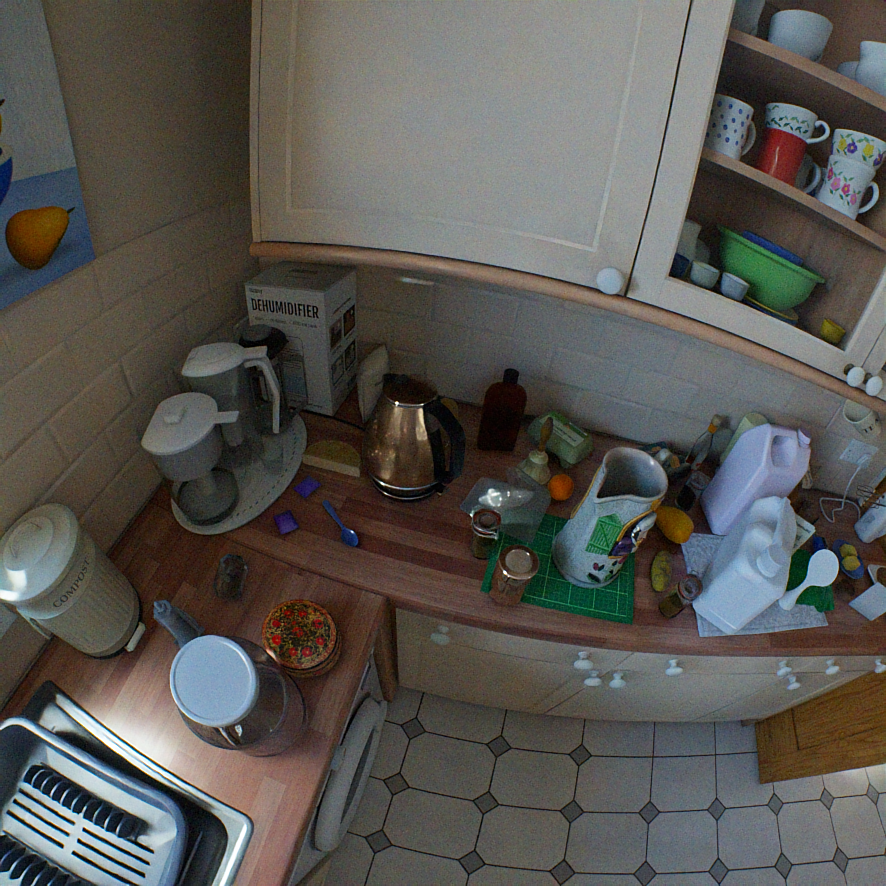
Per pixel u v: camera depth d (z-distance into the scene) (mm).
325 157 505
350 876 730
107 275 507
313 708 505
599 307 559
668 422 1008
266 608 623
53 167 322
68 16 246
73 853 234
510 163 470
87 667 438
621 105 378
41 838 230
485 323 965
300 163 515
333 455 885
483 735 1184
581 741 1164
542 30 335
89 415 541
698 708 965
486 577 728
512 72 383
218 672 352
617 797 974
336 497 835
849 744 668
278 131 477
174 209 617
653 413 1004
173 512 723
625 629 657
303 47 387
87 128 353
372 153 493
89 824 264
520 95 403
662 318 539
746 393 888
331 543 749
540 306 905
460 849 839
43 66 245
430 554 759
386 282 950
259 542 724
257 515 764
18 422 388
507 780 1047
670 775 1017
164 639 528
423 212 541
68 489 506
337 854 781
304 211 565
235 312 939
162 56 406
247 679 355
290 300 836
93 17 273
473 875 768
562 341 946
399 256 579
